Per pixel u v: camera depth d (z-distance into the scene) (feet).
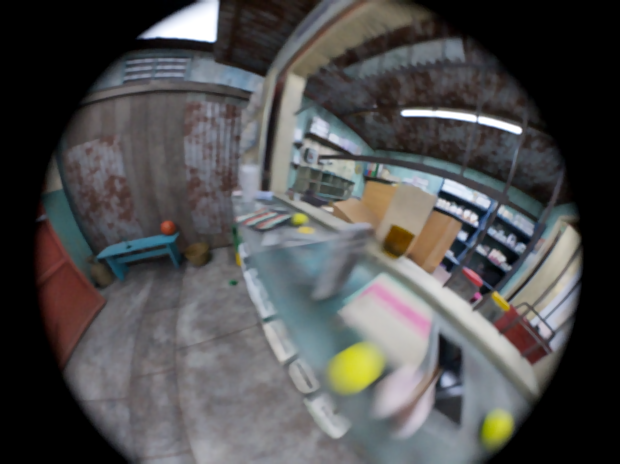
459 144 2.291
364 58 1.090
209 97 1.883
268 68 1.801
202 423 0.825
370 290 0.631
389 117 3.269
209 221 4.557
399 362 0.341
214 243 5.259
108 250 1.632
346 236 0.380
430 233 1.411
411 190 1.033
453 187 3.420
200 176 3.413
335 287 0.560
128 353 0.985
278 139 2.129
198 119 2.179
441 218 1.240
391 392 0.204
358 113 3.649
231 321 2.916
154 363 1.241
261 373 2.055
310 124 4.054
